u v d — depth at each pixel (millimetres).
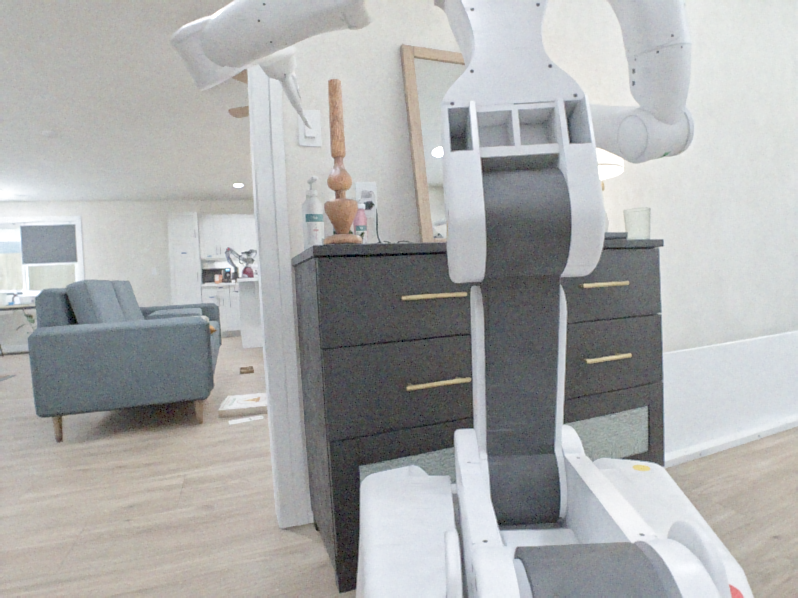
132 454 2048
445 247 1084
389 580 513
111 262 7463
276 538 1293
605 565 380
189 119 4256
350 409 1016
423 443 1080
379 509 686
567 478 677
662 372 1362
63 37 2715
